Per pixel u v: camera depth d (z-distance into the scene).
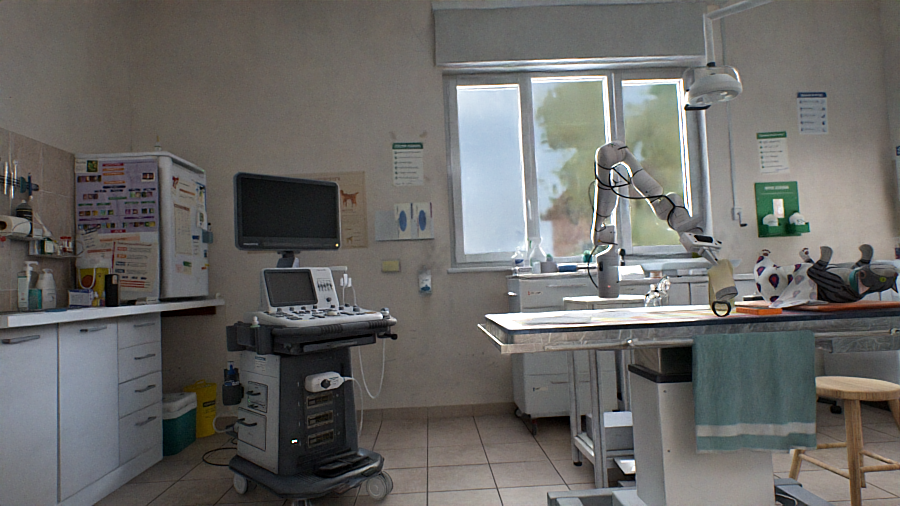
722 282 1.650
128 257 2.826
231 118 3.473
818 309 1.487
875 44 3.617
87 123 3.001
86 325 2.227
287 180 2.497
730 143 3.538
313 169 3.470
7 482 1.786
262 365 2.171
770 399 1.341
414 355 3.427
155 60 3.478
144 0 3.496
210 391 3.236
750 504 1.571
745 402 1.330
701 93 1.852
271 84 3.491
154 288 2.823
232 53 3.494
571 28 3.511
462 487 2.240
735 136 3.558
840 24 3.618
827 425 2.875
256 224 2.389
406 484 2.300
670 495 1.566
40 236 2.537
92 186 2.841
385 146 3.491
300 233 2.528
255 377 2.213
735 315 1.491
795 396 1.339
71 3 2.907
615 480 2.241
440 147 3.500
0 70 2.394
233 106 3.477
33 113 2.586
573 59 3.498
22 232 2.355
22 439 1.859
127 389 2.511
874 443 2.556
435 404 3.415
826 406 3.262
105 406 2.335
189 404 3.017
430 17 3.543
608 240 2.304
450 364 3.430
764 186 3.538
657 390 1.587
